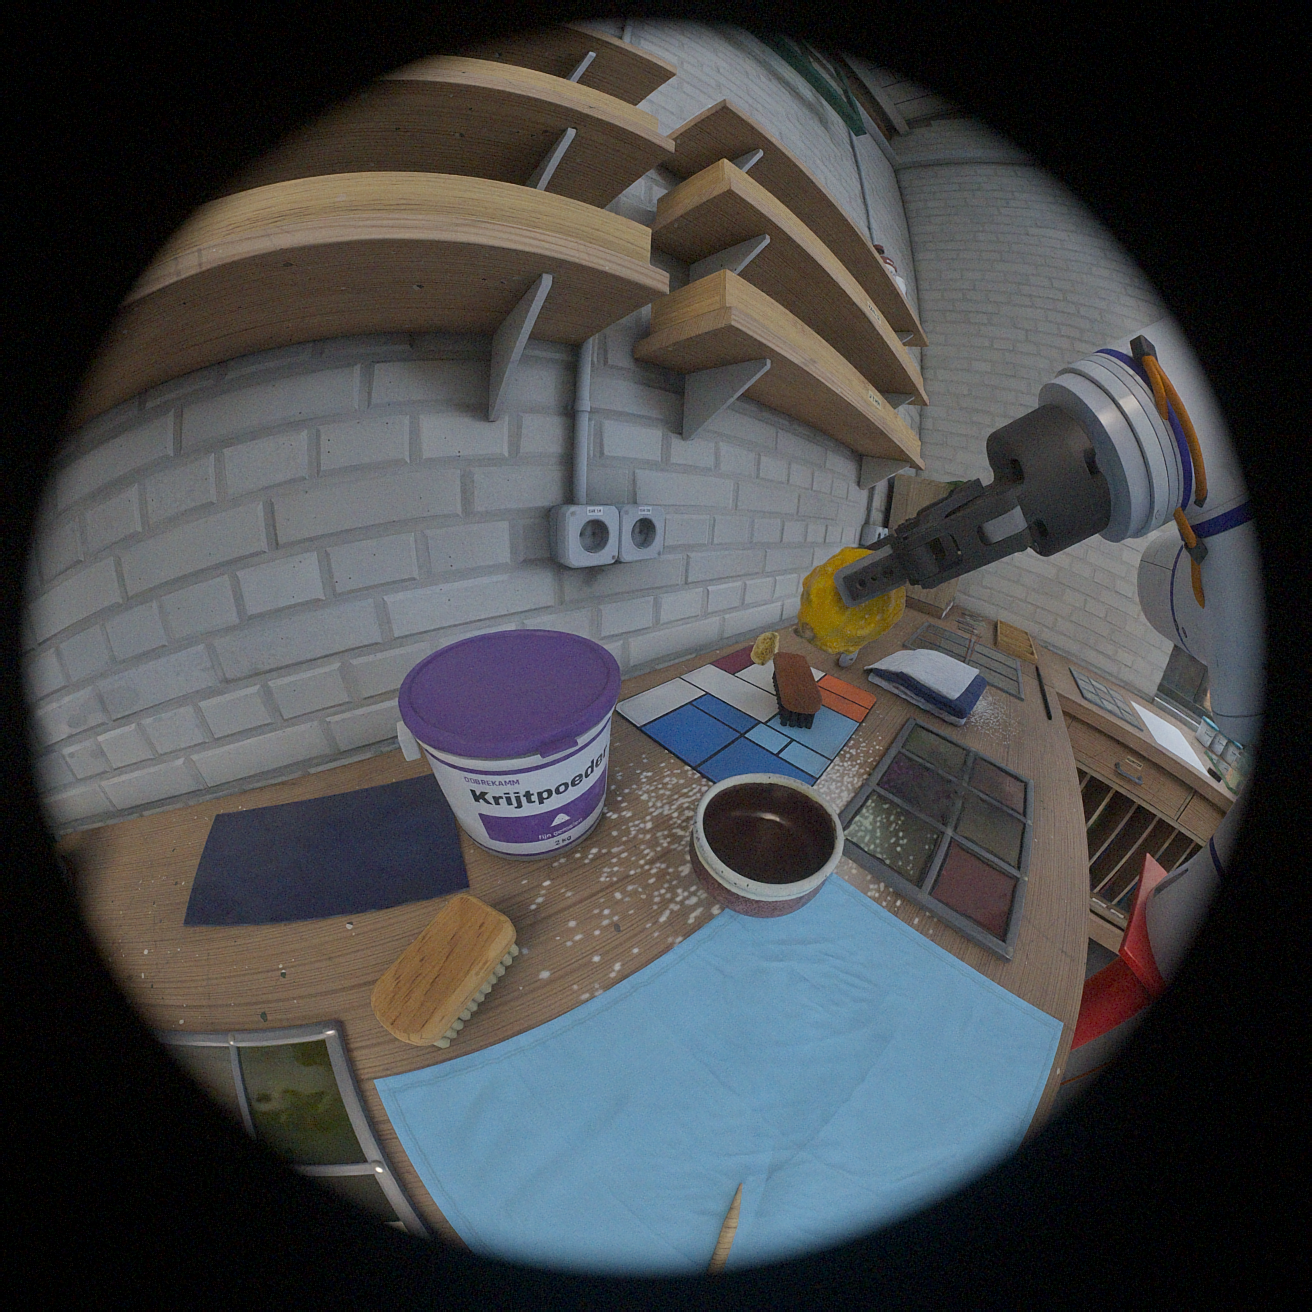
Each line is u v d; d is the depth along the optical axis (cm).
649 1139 7.5
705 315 27.4
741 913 20.3
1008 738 39.4
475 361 28.1
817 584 20.0
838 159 31.9
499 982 16.4
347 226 6.6
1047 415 7.8
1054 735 38.1
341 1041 8.3
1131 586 50.5
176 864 11.3
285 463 20.5
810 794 26.4
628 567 50.6
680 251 31.3
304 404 19.4
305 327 14.0
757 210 20.4
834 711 48.1
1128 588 51.9
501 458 34.9
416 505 31.1
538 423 35.3
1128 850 32.5
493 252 13.6
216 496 16.5
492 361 28.6
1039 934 12.6
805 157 29.1
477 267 14.9
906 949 16.9
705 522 56.3
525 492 37.9
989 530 9.9
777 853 26.2
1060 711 44.8
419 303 17.7
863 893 22.7
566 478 40.1
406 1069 8.8
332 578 27.9
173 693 16.9
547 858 26.7
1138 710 42.3
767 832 28.4
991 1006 9.6
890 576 15.5
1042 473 8.6
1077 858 17.0
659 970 18.4
